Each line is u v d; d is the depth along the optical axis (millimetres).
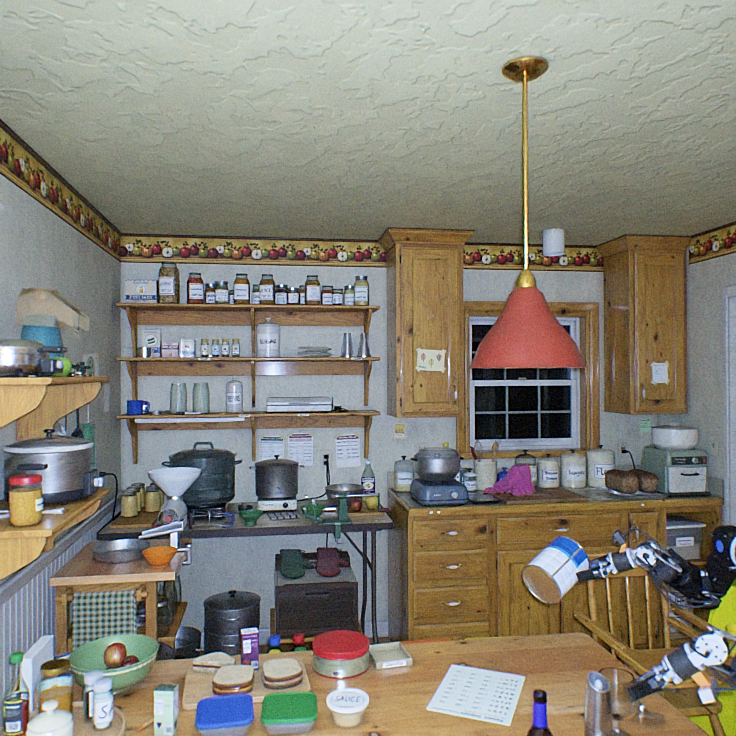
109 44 1614
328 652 1863
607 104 1989
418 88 1871
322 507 3481
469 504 3498
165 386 3822
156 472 2891
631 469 4232
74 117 2071
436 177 2725
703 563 3690
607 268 4179
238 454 3882
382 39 1595
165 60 1697
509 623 3467
